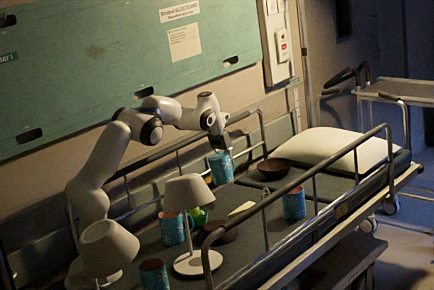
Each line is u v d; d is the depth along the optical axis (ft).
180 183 7.354
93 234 6.421
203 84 10.357
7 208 7.920
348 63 13.824
